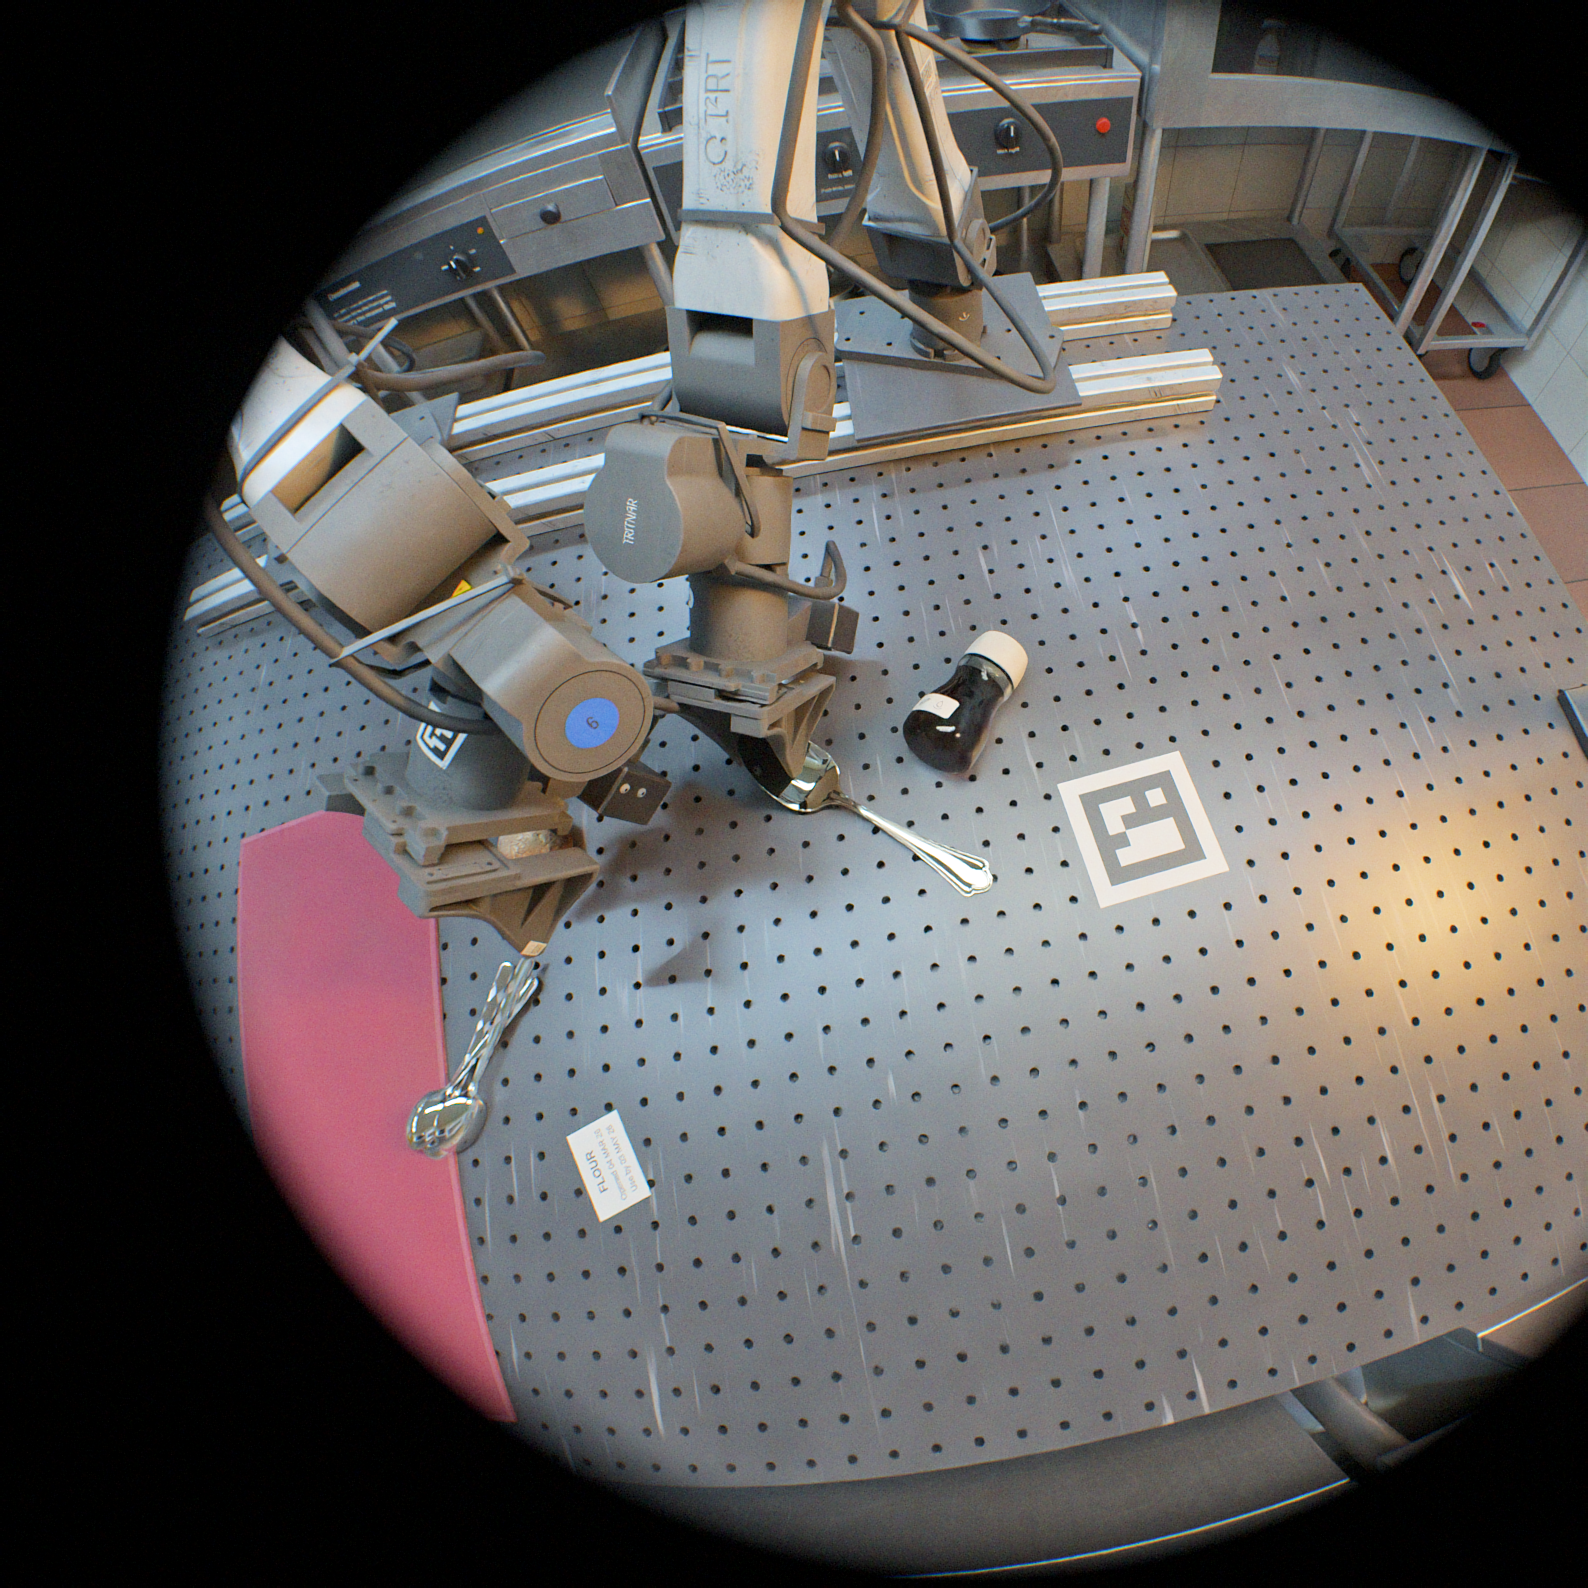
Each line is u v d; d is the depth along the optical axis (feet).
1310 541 1.918
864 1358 1.246
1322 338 2.244
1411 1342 1.204
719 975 1.534
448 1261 1.296
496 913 1.155
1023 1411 1.201
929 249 1.610
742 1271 1.310
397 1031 1.485
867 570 1.952
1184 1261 1.294
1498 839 1.583
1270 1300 1.257
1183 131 5.382
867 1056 1.462
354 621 0.845
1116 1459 1.515
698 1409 1.207
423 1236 1.315
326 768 1.764
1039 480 2.028
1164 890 1.572
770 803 1.682
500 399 2.094
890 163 1.357
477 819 1.062
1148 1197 1.342
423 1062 1.458
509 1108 1.433
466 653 0.866
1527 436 5.837
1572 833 1.580
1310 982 1.485
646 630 1.882
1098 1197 1.346
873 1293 1.291
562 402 2.069
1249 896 1.560
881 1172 1.377
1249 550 1.912
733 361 1.106
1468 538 1.913
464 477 0.875
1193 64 3.060
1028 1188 1.357
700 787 1.704
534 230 3.318
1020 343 1.993
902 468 2.063
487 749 1.053
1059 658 1.804
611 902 1.603
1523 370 5.958
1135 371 2.024
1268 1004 1.472
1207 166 5.702
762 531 1.253
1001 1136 1.396
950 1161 1.381
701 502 1.052
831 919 1.573
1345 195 5.755
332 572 0.778
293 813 1.717
